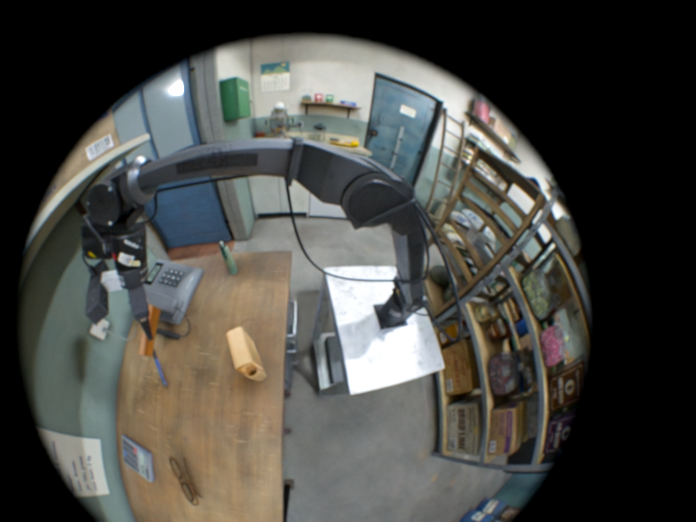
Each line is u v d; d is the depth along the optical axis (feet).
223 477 0.812
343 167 0.303
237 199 3.935
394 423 3.068
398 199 0.373
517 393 1.248
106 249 0.358
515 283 1.186
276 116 2.760
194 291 1.459
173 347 1.225
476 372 2.258
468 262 3.010
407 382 3.462
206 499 0.691
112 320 1.023
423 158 3.967
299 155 0.308
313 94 2.223
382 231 5.843
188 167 0.266
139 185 0.236
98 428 0.566
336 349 2.967
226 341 1.267
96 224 0.241
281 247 5.208
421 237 0.563
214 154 0.259
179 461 0.815
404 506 2.009
